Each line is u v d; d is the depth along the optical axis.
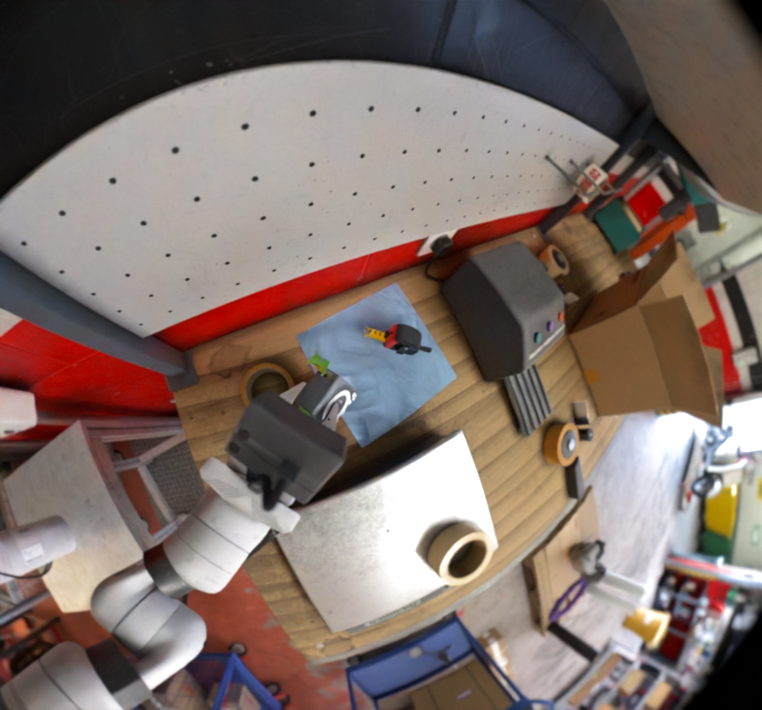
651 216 0.854
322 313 0.517
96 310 0.227
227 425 0.442
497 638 0.494
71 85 0.061
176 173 0.145
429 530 0.286
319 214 0.254
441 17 0.080
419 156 0.209
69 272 0.163
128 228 0.165
